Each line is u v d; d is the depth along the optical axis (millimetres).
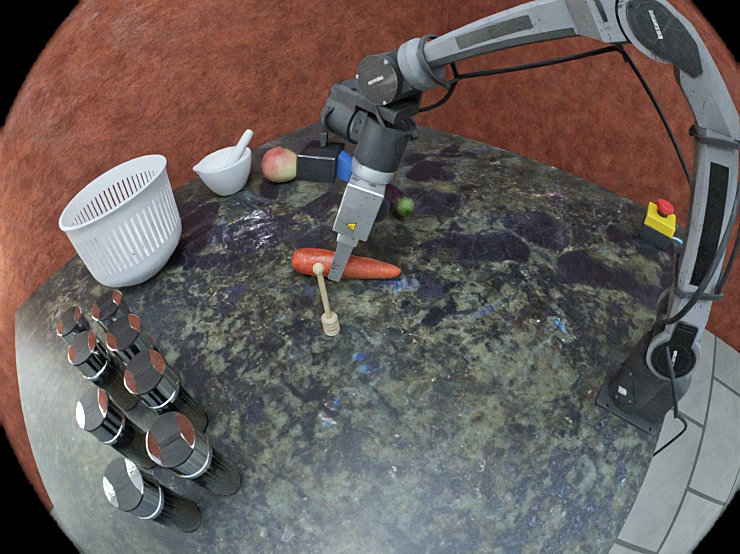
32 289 578
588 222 615
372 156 390
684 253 219
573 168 1436
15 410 519
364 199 398
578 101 1236
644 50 147
